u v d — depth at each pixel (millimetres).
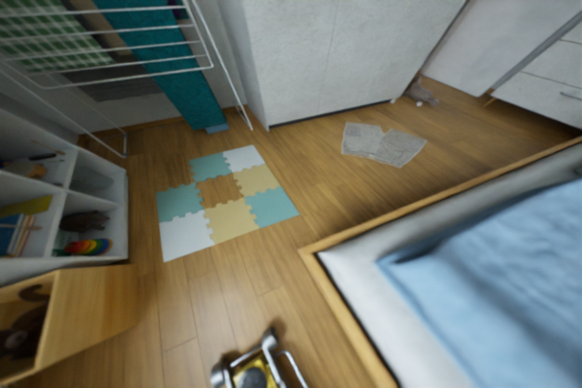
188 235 881
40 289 617
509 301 258
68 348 469
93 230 831
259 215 952
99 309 579
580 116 1253
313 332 659
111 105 1226
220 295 731
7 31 626
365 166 1194
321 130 1448
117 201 931
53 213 617
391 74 1339
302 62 995
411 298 323
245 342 641
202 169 1161
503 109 1661
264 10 731
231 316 688
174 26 749
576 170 507
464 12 1635
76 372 593
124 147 1285
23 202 628
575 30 1120
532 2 1292
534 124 1509
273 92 1104
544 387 186
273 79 1024
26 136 721
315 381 582
